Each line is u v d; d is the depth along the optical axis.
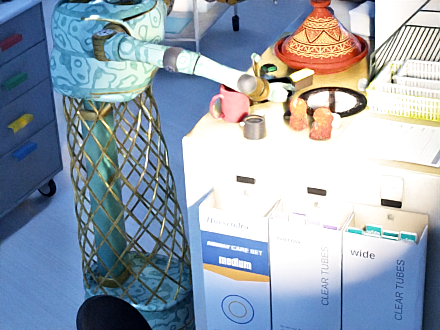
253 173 2.835
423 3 2.976
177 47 2.860
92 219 3.383
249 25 6.154
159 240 3.334
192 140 2.910
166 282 3.545
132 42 2.924
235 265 2.868
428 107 2.857
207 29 5.573
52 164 4.422
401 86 2.869
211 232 2.861
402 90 2.960
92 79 3.151
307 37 3.202
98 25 3.068
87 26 3.084
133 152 4.837
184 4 5.840
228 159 2.874
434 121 2.845
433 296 2.723
